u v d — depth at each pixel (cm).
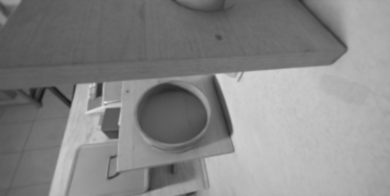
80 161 66.5
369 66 12.2
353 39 13.0
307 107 18.0
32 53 9.6
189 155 38.3
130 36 11.4
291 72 19.7
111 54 10.3
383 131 11.8
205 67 11.9
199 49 11.4
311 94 17.3
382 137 11.9
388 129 11.5
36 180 147.1
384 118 11.7
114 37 11.2
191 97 47.3
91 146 69.8
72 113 92.3
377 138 12.2
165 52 10.9
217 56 11.3
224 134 42.1
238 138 37.3
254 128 29.8
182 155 38.1
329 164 16.1
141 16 12.8
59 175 75.4
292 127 20.5
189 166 83.6
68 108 187.6
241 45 12.2
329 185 16.4
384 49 11.3
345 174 14.7
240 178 38.5
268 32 13.5
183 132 39.7
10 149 158.4
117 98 90.7
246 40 12.6
